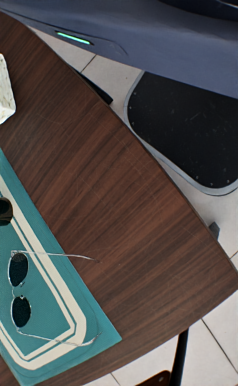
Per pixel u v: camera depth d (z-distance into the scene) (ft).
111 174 1.311
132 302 1.235
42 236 1.500
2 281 1.655
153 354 3.515
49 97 1.510
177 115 2.702
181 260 1.127
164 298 1.157
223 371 2.926
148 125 2.869
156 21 0.438
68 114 1.442
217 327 3.070
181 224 1.135
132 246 1.248
